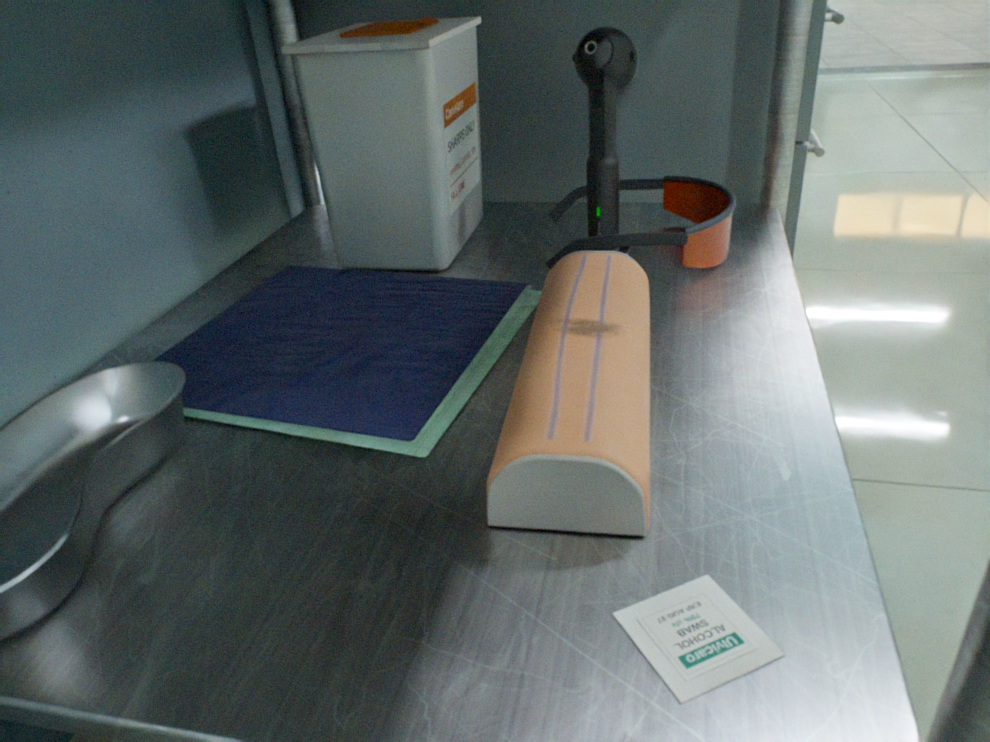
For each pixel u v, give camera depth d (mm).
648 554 363
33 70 560
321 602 351
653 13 768
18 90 549
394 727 293
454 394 498
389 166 641
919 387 987
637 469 367
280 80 900
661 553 363
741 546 363
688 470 416
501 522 384
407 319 599
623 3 770
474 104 723
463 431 464
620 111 823
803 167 812
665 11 765
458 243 711
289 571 370
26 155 558
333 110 626
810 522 374
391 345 562
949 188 1652
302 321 609
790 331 545
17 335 559
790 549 360
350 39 618
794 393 475
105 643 339
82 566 366
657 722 287
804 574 345
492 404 488
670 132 822
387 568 367
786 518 378
